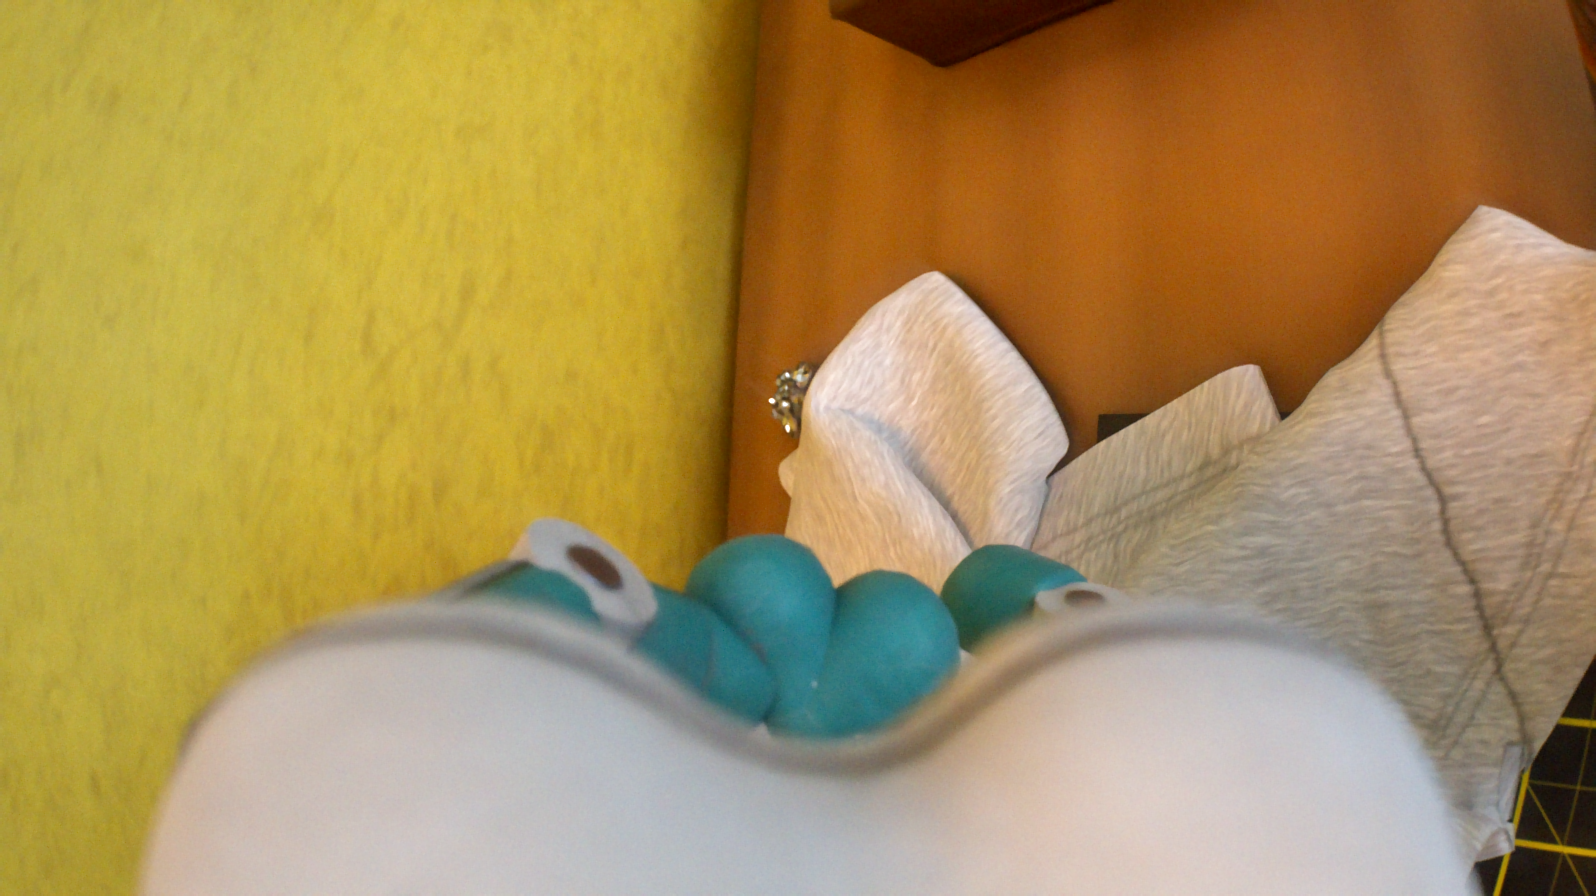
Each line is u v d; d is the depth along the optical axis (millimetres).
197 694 253
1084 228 245
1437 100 162
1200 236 214
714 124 399
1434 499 153
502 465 332
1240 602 181
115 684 234
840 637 119
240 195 273
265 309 279
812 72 361
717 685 110
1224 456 198
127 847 226
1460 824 129
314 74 290
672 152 385
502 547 329
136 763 234
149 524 248
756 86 396
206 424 264
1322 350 186
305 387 287
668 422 376
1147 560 200
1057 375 248
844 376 280
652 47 381
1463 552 147
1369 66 176
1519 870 127
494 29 336
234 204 271
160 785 239
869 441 268
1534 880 124
